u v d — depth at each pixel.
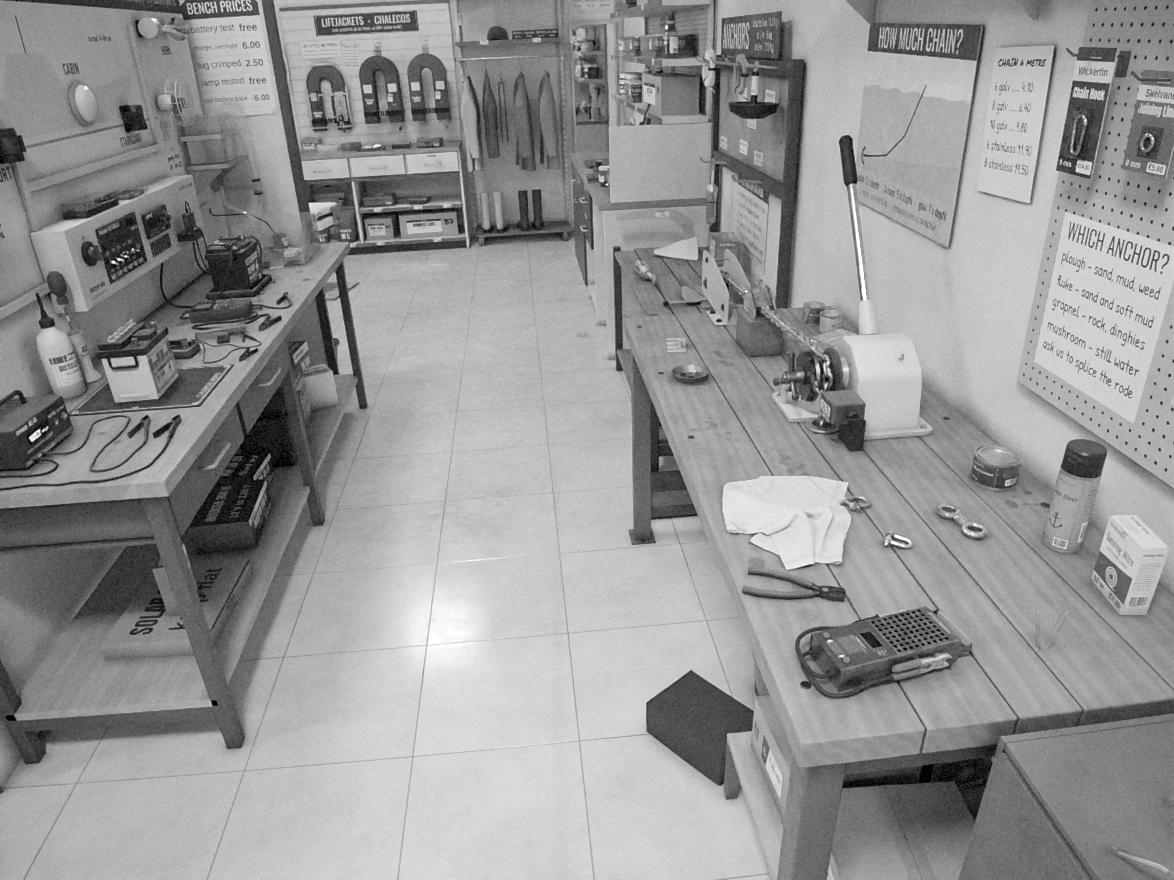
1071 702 1.109
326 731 2.234
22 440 1.822
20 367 2.147
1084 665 1.172
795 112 2.891
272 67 3.590
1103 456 1.338
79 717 2.087
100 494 1.773
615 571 2.866
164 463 1.851
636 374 2.725
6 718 2.068
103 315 2.607
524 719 2.253
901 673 1.152
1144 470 1.379
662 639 2.533
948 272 1.992
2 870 1.852
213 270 3.054
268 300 3.038
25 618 2.236
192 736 2.228
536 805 1.994
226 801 2.028
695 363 2.317
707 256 2.803
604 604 2.701
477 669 2.441
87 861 1.874
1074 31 1.457
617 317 4.431
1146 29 1.254
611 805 1.986
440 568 2.919
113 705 2.087
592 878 1.810
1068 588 1.336
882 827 1.527
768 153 3.274
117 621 2.317
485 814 1.975
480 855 1.872
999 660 1.191
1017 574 1.376
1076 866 0.893
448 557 2.980
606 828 1.927
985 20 1.735
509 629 2.603
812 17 2.735
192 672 2.195
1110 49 1.268
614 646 2.512
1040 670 1.168
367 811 1.992
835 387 1.866
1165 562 1.343
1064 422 1.589
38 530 1.887
